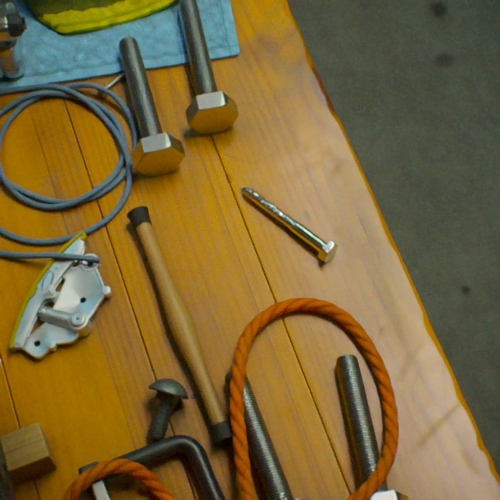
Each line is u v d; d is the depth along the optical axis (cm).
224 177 100.4
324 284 95.8
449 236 195.0
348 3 216.0
